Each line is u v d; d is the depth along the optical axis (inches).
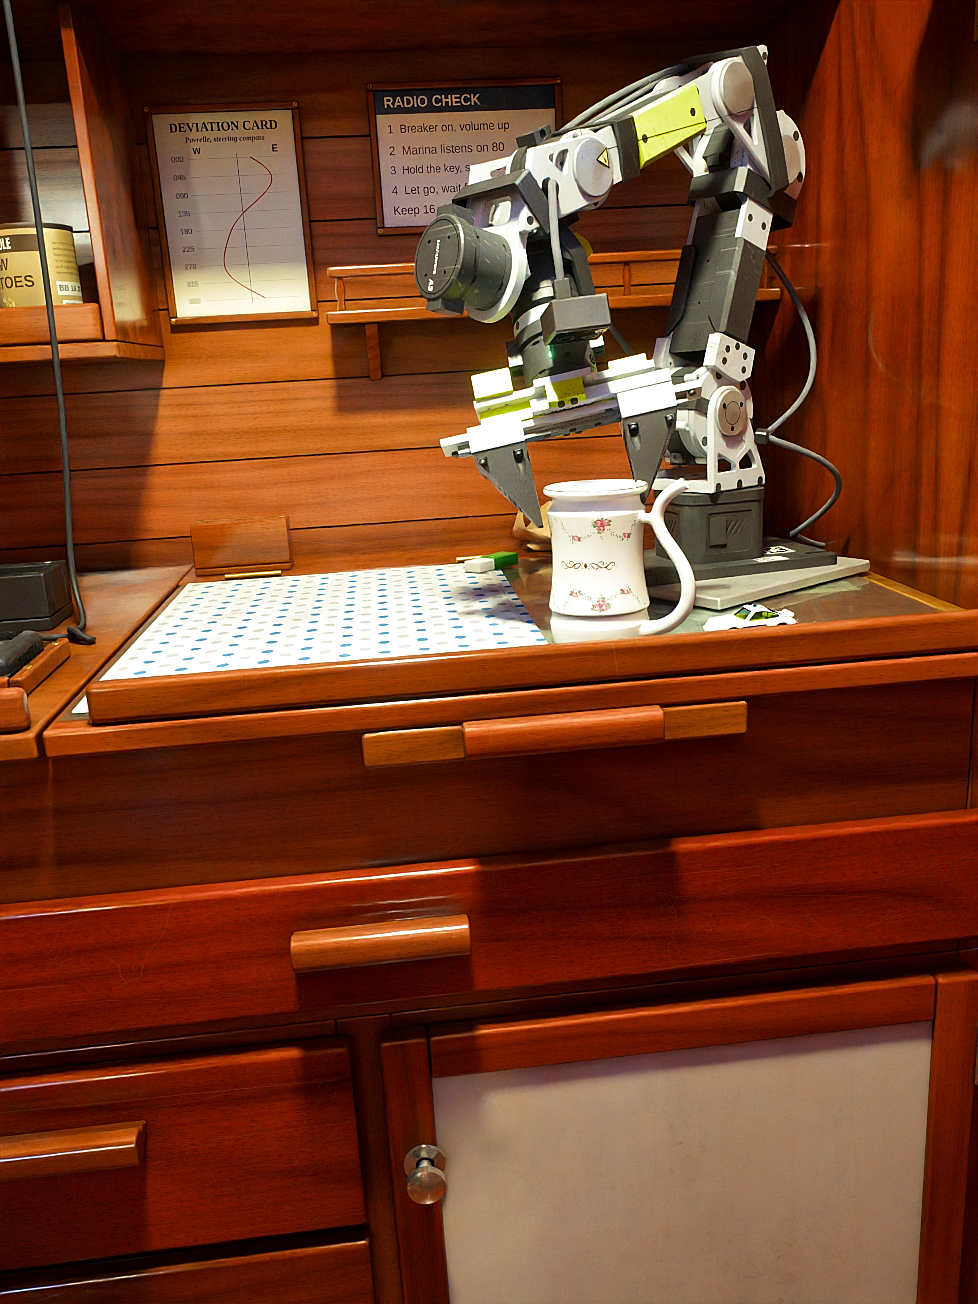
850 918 31.22
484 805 29.96
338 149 47.51
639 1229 33.49
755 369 51.41
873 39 37.22
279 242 47.98
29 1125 30.06
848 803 31.18
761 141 36.42
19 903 28.93
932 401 35.24
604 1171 32.79
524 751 27.31
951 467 34.40
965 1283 36.27
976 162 31.62
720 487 38.15
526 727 27.18
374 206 48.26
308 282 48.45
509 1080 31.60
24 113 35.08
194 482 50.46
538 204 30.96
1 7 38.75
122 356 40.65
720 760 30.39
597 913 30.29
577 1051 31.38
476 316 32.61
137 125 46.40
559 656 28.07
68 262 41.07
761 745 30.41
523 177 30.47
